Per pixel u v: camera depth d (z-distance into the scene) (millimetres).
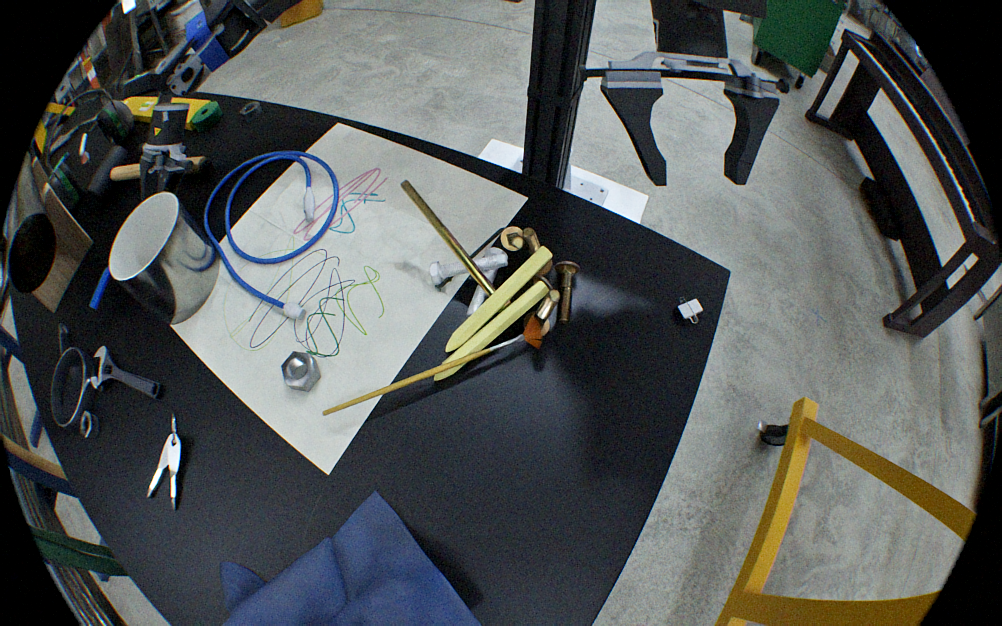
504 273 416
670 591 980
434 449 351
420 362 380
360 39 1959
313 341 386
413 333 390
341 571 304
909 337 1297
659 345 390
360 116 1650
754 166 1604
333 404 363
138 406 351
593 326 396
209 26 301
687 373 380
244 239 432
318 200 451
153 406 352
